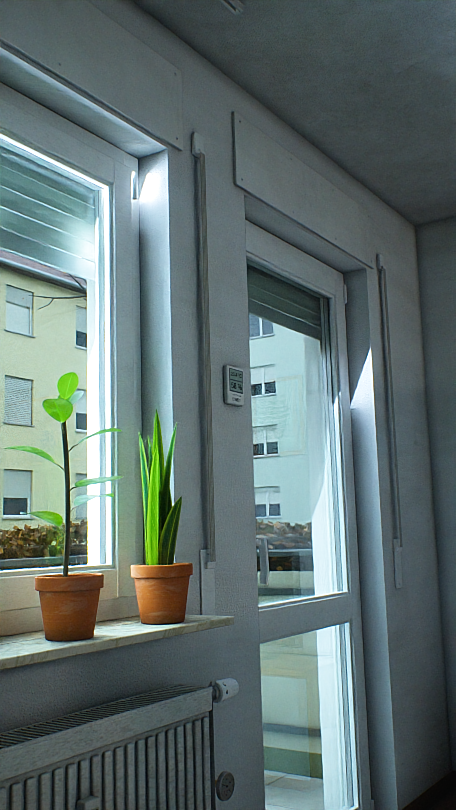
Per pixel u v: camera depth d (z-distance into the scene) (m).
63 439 1.679
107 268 2.067
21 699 1.567
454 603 3.474
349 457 3.096
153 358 2.125
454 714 3.422
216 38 2.296
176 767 1.731
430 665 3.331
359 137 2.899
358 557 3.114
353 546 3.039
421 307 3.710
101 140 2.110
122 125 2.053
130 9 2.111
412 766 3.068
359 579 3.097
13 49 1.743
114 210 2.094
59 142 1.948
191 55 2.331
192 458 2.118
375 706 3.008
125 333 2.073
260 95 2.601
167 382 2.089
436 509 3.565
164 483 1.916
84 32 1.929
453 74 2.515
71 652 1.490
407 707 3.091
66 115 1.996
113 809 1.567
